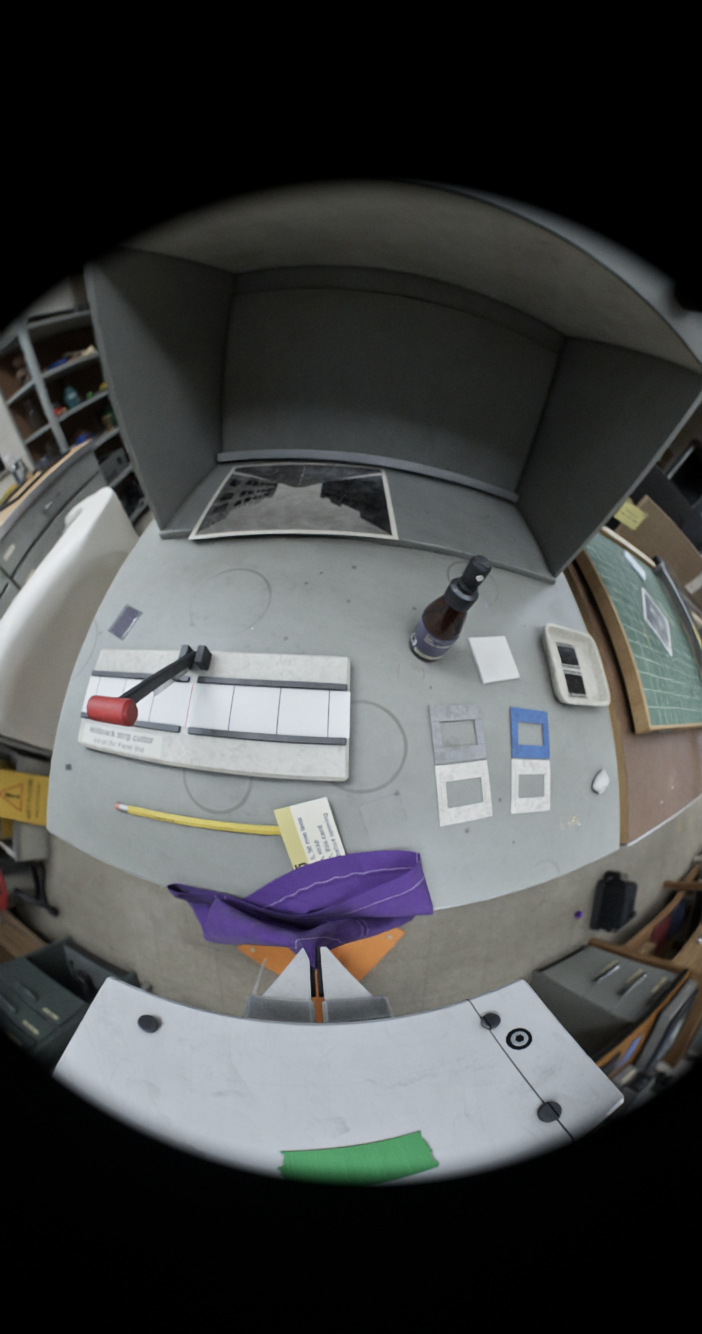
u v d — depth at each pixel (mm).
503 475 370
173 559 259
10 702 228
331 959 76
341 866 172
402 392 269
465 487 390
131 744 170
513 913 881
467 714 237
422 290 108
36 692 309
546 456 290
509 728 241
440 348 197
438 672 251
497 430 304
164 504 243
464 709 238
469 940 819
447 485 380
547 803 216
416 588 286
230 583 256
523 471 359
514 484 381
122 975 409
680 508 381
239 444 322
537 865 192
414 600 279
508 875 187
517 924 857
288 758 190
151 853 151
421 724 230
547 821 210
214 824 169
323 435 329
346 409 294
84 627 411
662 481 344
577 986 463
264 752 189
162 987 477
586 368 128
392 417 306
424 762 218
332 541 297
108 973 365
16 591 441
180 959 591
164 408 155
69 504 576
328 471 345
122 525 398
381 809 199
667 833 1105
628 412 114
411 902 163
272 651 234
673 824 1140
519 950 792
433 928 838
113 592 231
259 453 327
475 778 218
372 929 141
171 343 89
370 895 159
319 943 91
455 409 286
